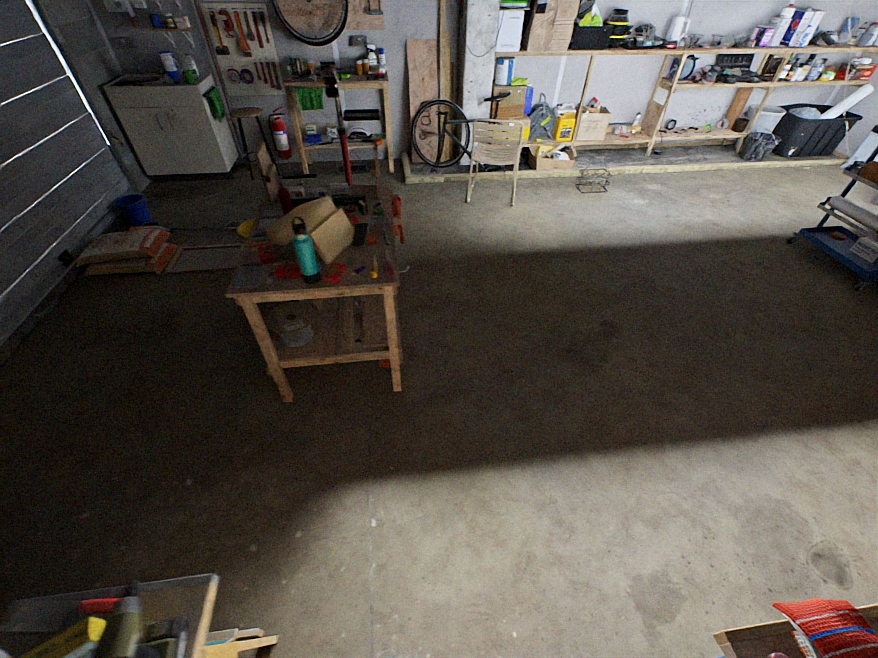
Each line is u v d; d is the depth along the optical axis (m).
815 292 3.004
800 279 3.120
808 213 3.903
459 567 1.650
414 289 2.973
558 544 1.718
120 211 3.578
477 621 1.519
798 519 1.805
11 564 1.638
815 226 3.721
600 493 1.880
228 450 2.016
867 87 4.495
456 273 3.123
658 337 2.637
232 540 1.714
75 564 1.641
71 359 2.439
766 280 3.105
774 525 1.785
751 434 2.118
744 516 1.812
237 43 3.816
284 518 1.782
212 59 3.863
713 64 4.512
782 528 1.776
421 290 2.965
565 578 1.626
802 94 4.880
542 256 3.308
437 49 4.074
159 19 3.496
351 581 1.609
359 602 1.558
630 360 2.487
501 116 4.276
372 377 2.366
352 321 2.245
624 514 1.812
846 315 2.818
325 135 4.453
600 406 2.236
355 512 1.804
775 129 4.901
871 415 2.214
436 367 2.428
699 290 3.004
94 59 3.542
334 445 2.043
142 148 3.928
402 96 4.330
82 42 3.412
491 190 4.186
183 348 2.516
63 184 2.990
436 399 2.257
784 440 2.095
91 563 1.644
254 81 4.044
